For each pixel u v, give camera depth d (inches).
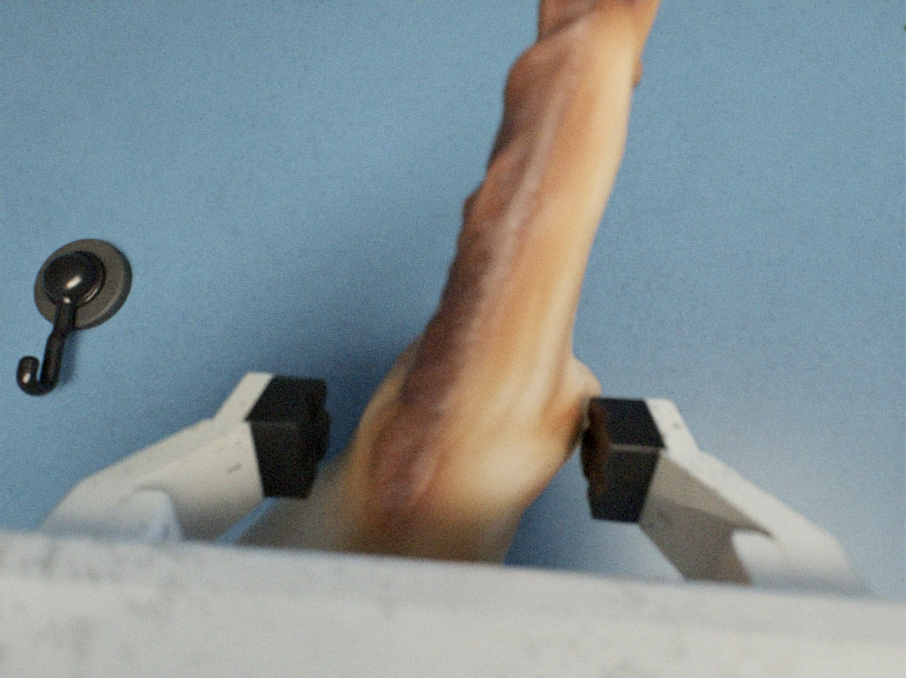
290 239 9.31
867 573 7.31
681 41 9.79
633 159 9.23
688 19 9.90
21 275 9.52
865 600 2.10
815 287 8.40
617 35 2.93
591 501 3.74
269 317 8.96
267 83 10.23
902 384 7.92
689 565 3.29
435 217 9.22
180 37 10.69
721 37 9.75
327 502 3.62
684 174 9.08
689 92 9.49
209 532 3.42
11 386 8.97
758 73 9.49
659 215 8.92
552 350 3.25
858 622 1.98
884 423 7.80
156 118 10.21
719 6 9.93
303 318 8.91
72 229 9.70
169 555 2.16
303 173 9.65
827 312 8.28
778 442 7.84
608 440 3.41
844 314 8.26
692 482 3.13
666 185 9.05
